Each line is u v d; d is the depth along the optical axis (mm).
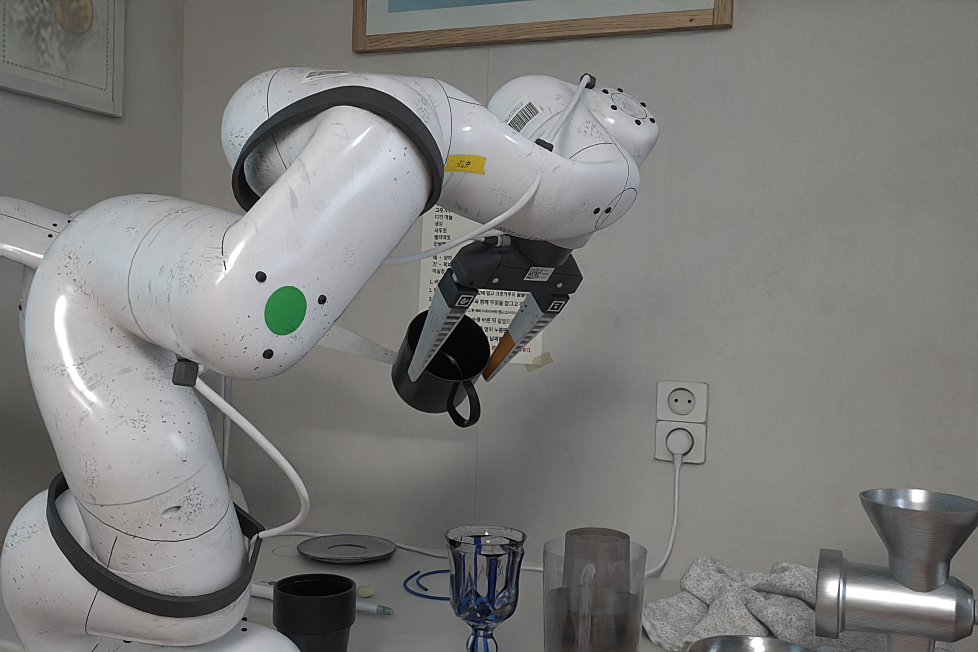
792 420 1367
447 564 1464
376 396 1606
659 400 1421
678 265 1421
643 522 1448
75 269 548
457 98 667
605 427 1466
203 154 1721
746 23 1379
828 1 1339
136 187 1637
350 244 525
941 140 1291
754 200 1380
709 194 1403
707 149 1402
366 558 1422
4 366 1403
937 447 1301
